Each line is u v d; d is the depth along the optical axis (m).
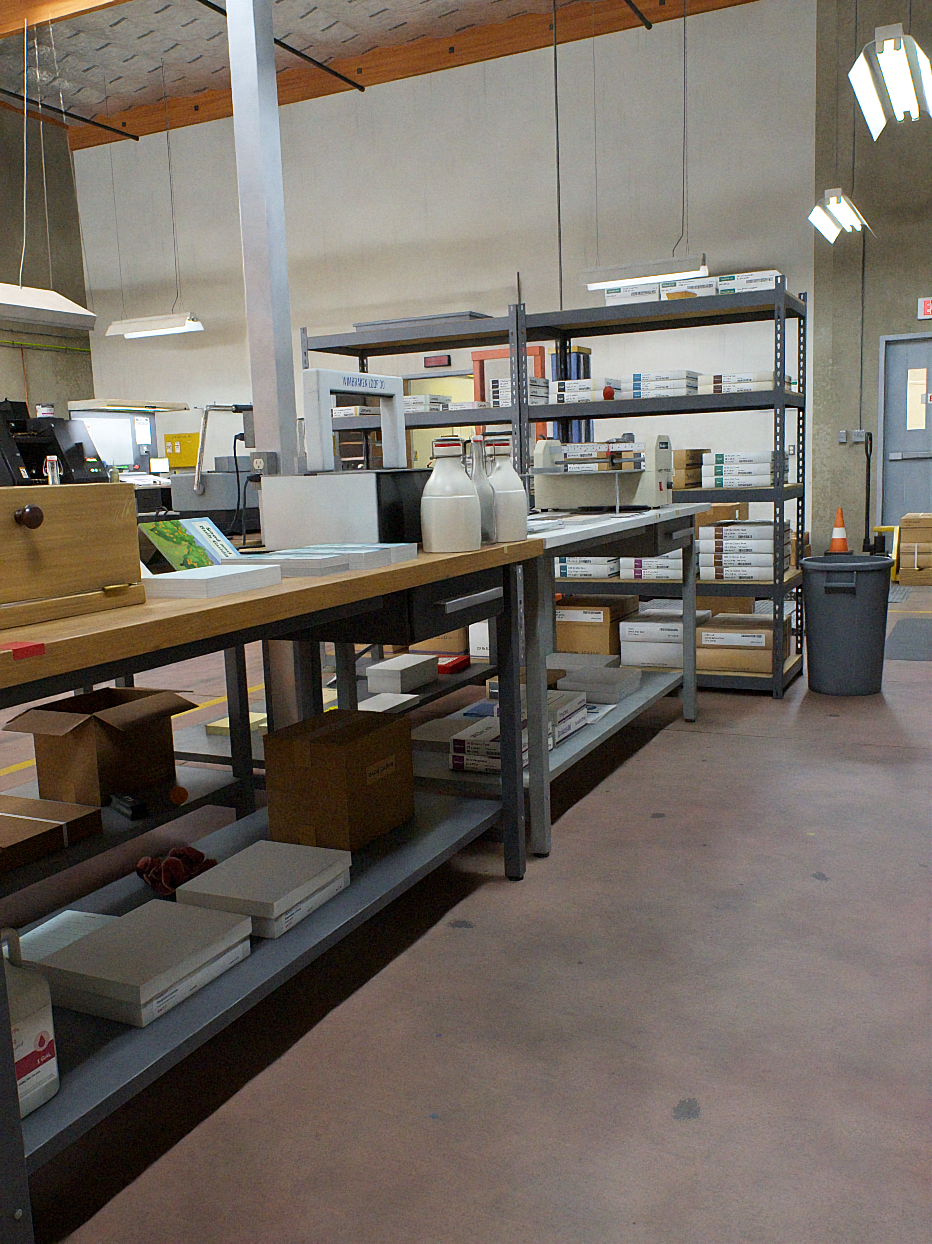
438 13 11.547
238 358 14.143
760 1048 2.029
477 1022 2.164
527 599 2.943
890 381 10.897
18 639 1.382
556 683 4.215
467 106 12.258
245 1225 1.608
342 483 2.452
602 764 3.950
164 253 14.408
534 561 2.917
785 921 2.572
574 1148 1.757
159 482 11.026
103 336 15.078
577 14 11.492
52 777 3.073
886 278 10.645
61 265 14.699
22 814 2.769
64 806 2.823
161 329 12.810
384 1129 1.827
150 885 2.418
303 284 13.547
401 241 12.870
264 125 2.967
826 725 4.379
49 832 2.642
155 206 14.356
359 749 2.577
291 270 13.592
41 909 2.821
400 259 12.911
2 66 12.484
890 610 7.379
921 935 2.470
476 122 12.240
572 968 2.378
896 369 10.856
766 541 4.897
